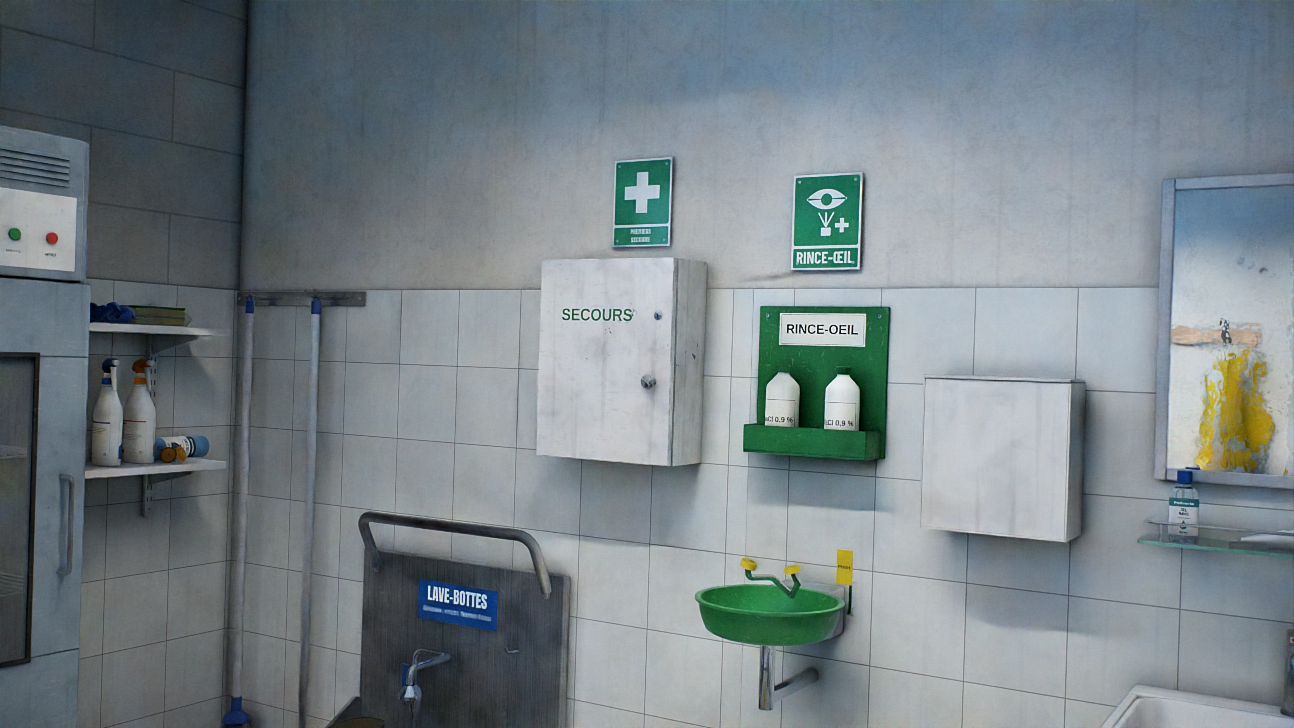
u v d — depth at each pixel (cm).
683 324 270.5
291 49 352.0
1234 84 223.7
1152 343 229.6
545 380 283.9
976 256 247.9
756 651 271.3
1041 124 241.6
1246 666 220.5
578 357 279.1
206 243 351.4
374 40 335.2
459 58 319.4
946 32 251.9
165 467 314.7
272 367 352.9
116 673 329.1
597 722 292.9
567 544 298.2
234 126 358.7
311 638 343.1
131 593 332.4
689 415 274.0
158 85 336.2
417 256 325.9
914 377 253.5
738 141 276.5
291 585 347.5
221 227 355.7
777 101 271.6
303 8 349.7
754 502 272.1
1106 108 235.3
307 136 348.1
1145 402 230.1
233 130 358.4
